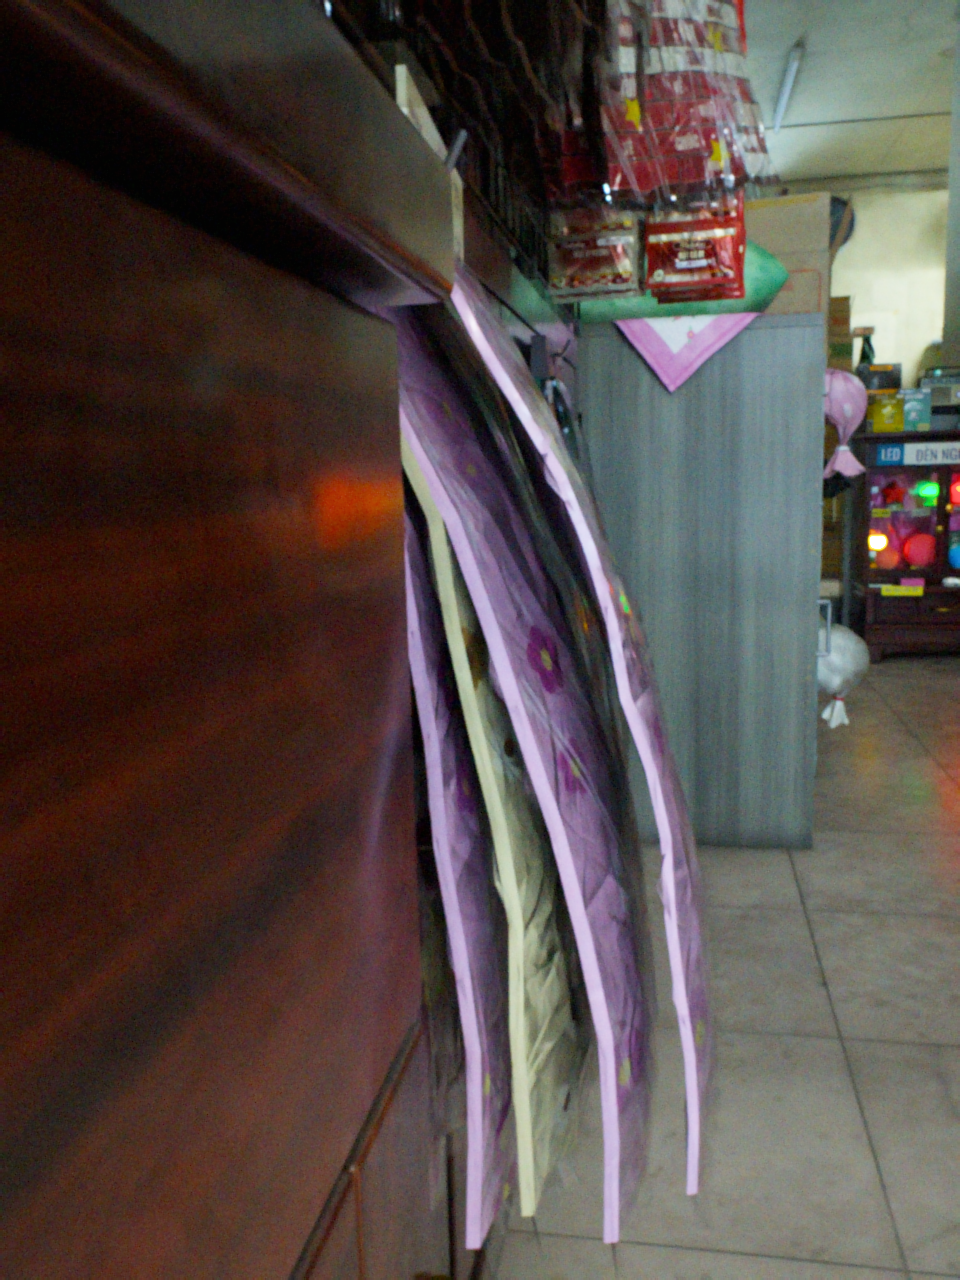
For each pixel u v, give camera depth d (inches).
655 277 45.60
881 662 171.10
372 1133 8.40
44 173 4.01
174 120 4.27
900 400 169.09
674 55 33.87
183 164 4.84
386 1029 8.70
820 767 113.43
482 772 15.92
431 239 8.10
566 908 17.91
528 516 18.11
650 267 45.61
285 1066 6.47
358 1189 8.02
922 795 103.20
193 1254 5.26
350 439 7.71
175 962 5.06
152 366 4.82
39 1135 3.99
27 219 3.90
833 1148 50.72
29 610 3.92
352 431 7.75
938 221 306.00
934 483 179.57
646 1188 48.23
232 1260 5.72
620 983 16.38
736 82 35.83
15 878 3.84
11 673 3.81
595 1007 16.00
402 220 7.25
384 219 6.81
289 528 6.51
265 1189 6.17
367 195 6.44
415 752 17.93
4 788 3.77
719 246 44.63
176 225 5.06
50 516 4.04
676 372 85.13
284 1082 6.46
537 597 16.82
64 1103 4.15
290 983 6.55
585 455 48.31
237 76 4.56
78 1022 4.25
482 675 16.01
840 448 110.28
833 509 255.37
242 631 5.81
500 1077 17.61
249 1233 5.94
